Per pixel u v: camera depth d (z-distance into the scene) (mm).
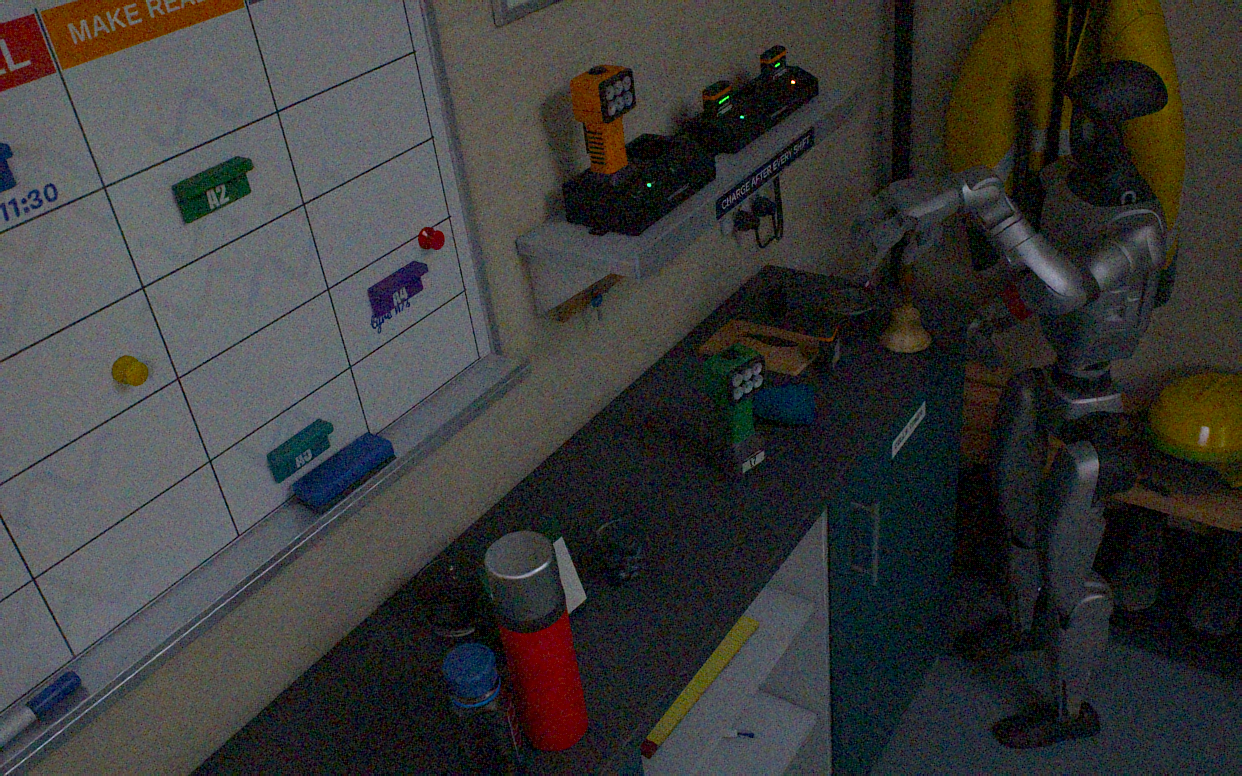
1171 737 2183
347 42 1189
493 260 1491
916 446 1870
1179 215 2059
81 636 1091
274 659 1332
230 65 1080
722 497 1562
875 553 1688
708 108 1684
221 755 1279
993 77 2028
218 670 1265
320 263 1228
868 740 2040
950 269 2542
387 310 1318
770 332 1909
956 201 1526
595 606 1409
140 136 1021
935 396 1892
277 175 1154
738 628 1717
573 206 1514
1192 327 2281
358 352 1306
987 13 2207
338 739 1277
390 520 1443
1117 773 2130
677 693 1300
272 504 1252
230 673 1280
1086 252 1585
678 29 1722
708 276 1978
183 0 1025
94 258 1012
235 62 1084
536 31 1455
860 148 2390
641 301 1816
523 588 1094
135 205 1033
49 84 943
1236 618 2281
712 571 1437
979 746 2220
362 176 1249
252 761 1266
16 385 980
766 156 1622
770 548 1461
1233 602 2284
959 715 2289
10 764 983
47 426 1012
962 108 2108
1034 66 1982
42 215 964
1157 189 1953
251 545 1214
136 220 1037
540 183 1534
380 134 1256
